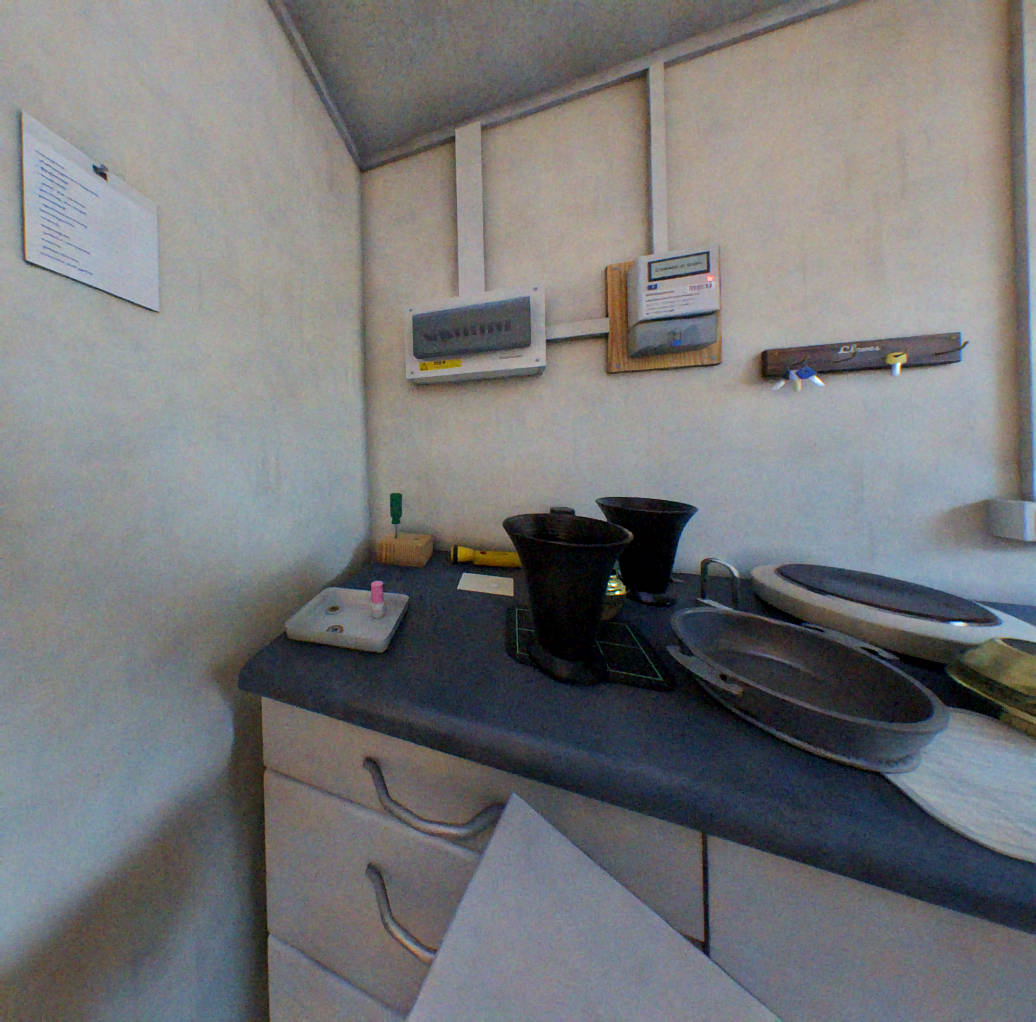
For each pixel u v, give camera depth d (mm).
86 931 253
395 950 304
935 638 304
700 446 553
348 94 623
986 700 253
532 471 645
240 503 406
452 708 273
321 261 596
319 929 333
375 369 761
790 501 515
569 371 621
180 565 331
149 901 296
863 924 198
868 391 484
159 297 317
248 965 401
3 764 214
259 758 426
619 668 318
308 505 541
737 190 534
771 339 521
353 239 722
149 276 305
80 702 253
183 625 332
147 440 304
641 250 580
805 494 509
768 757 226
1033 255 423
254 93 445
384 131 695
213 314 375
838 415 496
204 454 360
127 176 293
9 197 223
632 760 226
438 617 424
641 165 579
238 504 403
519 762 236
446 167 699
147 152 309
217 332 379
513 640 367
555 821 256
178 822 323
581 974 146
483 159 672
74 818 248
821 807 195
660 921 162
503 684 301
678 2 501
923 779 208
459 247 666
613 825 242
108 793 269
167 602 318
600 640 365
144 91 308
